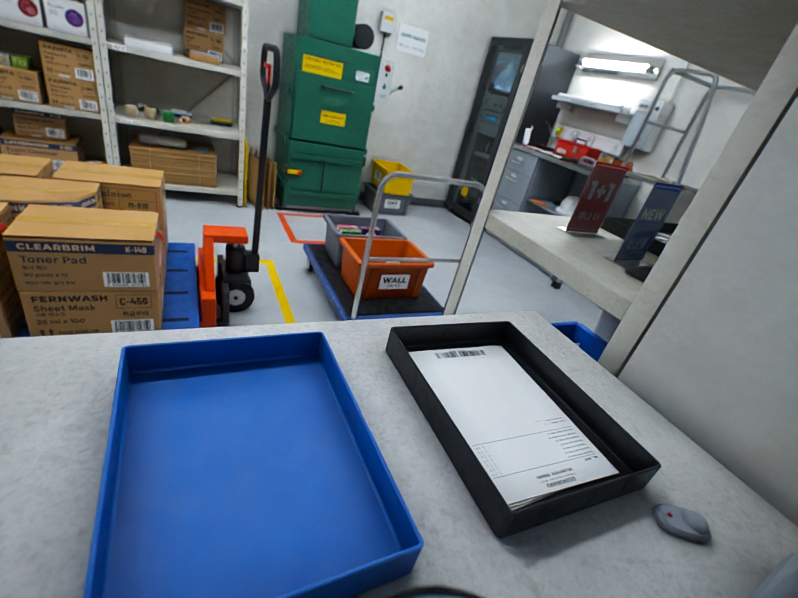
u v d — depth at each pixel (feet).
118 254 4.434
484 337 1.869
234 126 10.754
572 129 12.189
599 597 0.982
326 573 0.883
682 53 2.727
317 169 11.011
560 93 11.915
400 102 12.680
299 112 10.077
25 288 4.262
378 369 1.548
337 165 11.173
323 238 10.233
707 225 1.631
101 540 0.786
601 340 3.775
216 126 10.243
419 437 1.297
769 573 1.146
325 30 9.568
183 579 0.816
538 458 1.298
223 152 11.439
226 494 0.986
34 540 0.829
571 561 1.046
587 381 1.796
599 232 3.071
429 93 12.895
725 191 1.573
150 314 4.942
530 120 12.527
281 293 7.507
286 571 0.870
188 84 10.294
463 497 1.141
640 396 1.831
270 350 1.427
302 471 1.085
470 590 0.931
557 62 11.840
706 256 1.580
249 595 0.818
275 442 1.146
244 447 1.110
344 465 1.130
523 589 0.959
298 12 10.234
